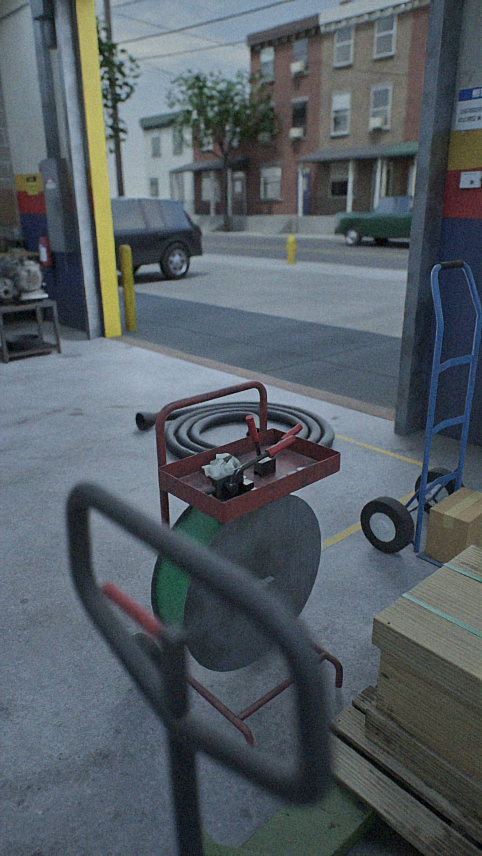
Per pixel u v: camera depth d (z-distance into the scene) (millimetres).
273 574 1857
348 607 2364
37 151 7350
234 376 5536
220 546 1658
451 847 1352
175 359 6168
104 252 6898
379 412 4534
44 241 7515
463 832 1402
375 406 4668
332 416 4471
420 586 1609
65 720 1862
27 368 5899
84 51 6178
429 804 1588
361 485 3378
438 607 1525
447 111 3463
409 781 1507
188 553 501
